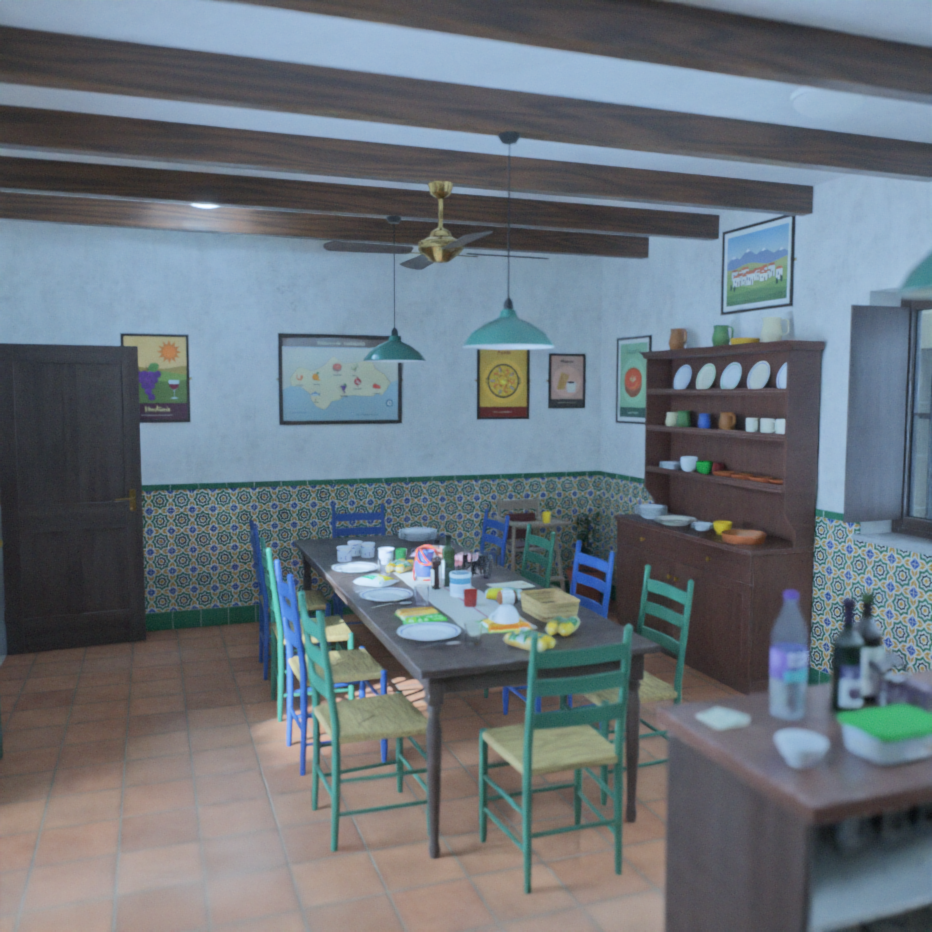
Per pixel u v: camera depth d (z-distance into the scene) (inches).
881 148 162.88
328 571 194.75
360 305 268.81
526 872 121.58
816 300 201.40
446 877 125.84
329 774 146.64
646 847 134.24
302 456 266.41
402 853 132.37
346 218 236.18
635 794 141.90
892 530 193.15
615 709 123.83
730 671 205.52
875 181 184.22
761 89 137.37
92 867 128.32
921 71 120.26
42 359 228.65
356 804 148.07
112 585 240.46
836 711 90.24
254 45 120.29
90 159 179.51
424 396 277.94
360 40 118.51
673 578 227.13
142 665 223.05
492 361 284.41
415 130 159.21
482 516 287.38
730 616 204.71
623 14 104.59
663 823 141.73
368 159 166.33
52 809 146.10
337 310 266.56
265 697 199.85
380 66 127.96
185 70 121.54
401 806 135.62
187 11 109.57
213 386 256.08
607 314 293.32
